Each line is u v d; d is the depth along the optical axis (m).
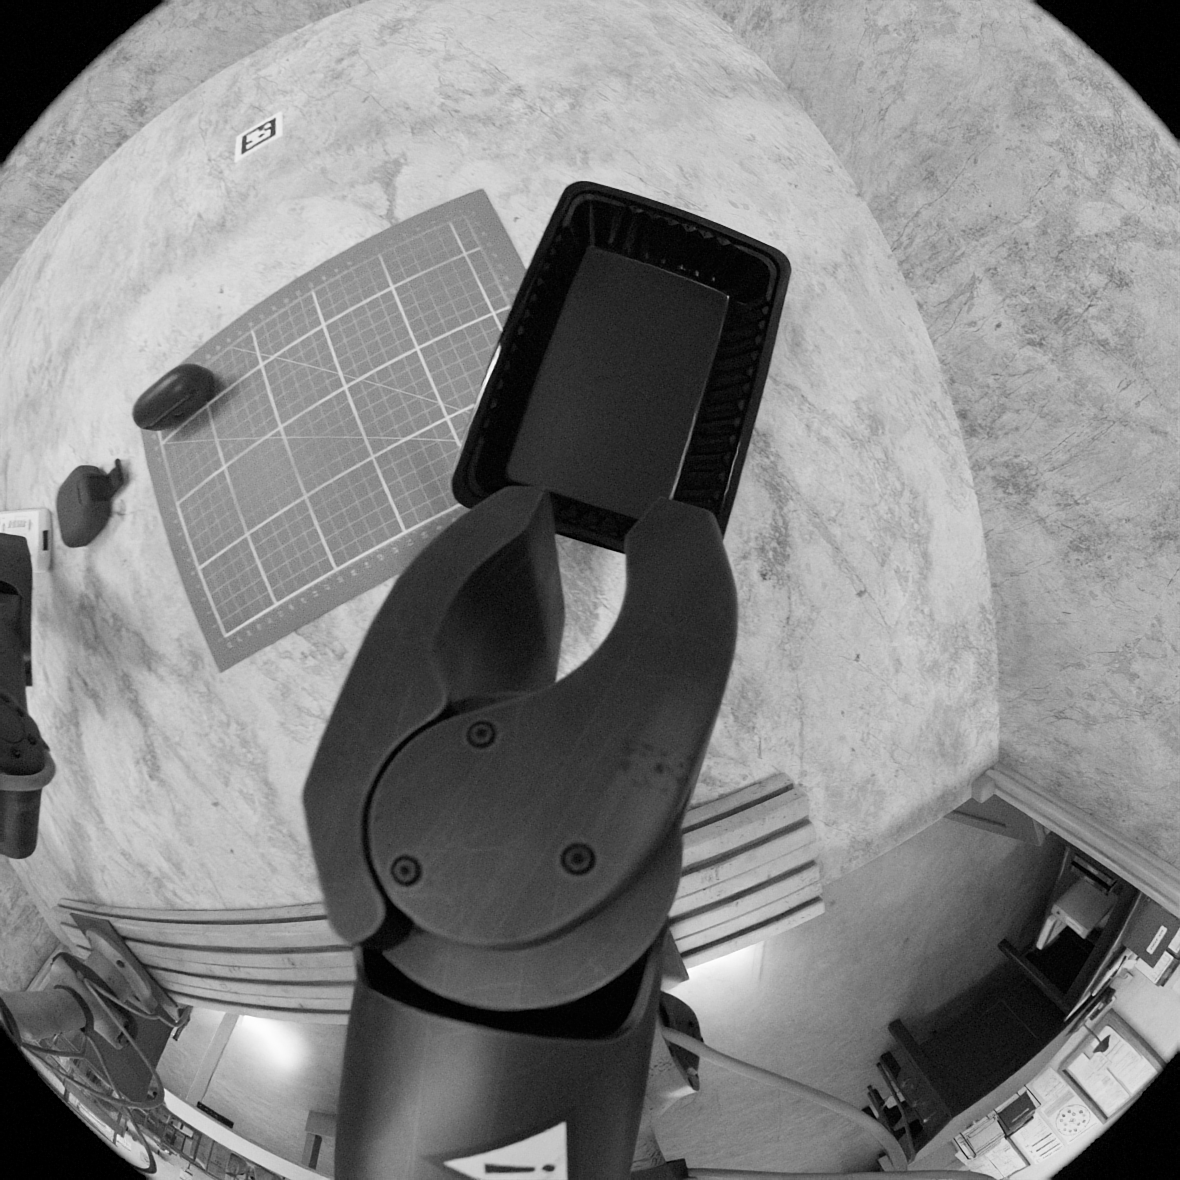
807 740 0.343
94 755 0.288
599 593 0.315
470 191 0.271
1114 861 0.191
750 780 0.342
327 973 0.291
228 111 0.216
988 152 0.151
